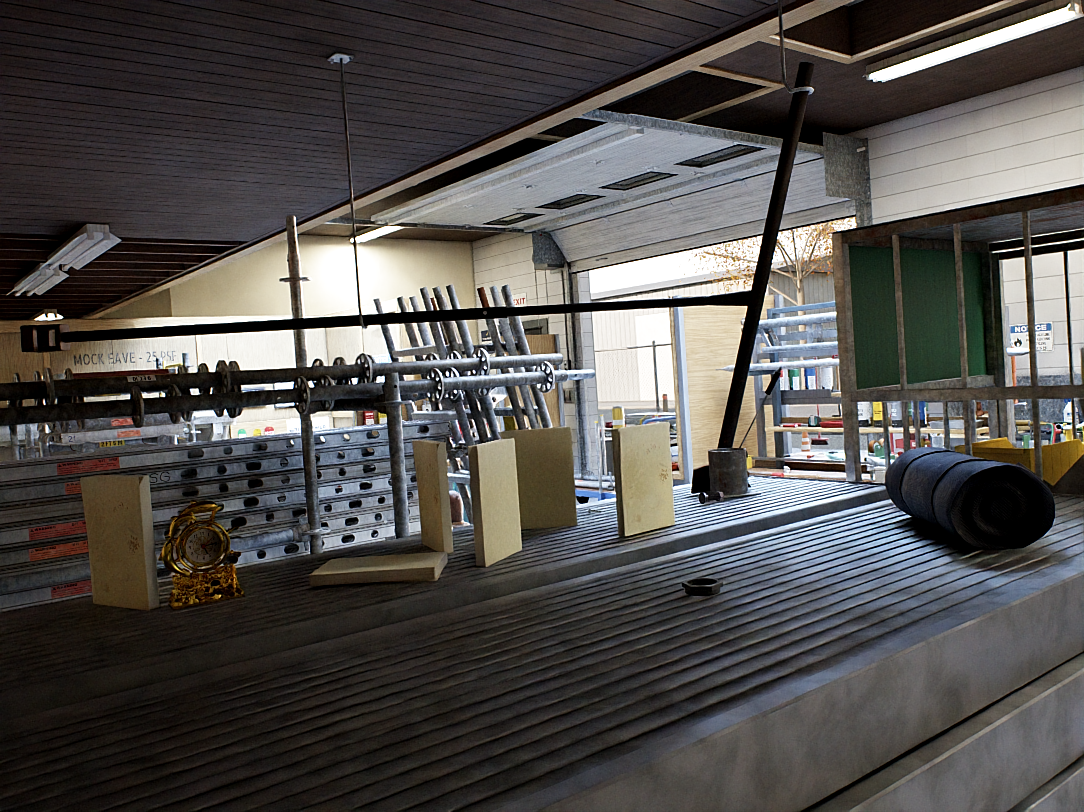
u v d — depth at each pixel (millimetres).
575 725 839
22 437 6806
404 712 898
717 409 5488
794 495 2124
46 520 3070
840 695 893
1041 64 5937
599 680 956
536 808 672
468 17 2392
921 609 1133
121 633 1279
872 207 7324
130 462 3239
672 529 1788
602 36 2593
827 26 5360
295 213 4891
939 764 948
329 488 3702
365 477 3804
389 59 2662
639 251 9422
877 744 931
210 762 812
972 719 1040
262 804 719
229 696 985
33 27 2265
